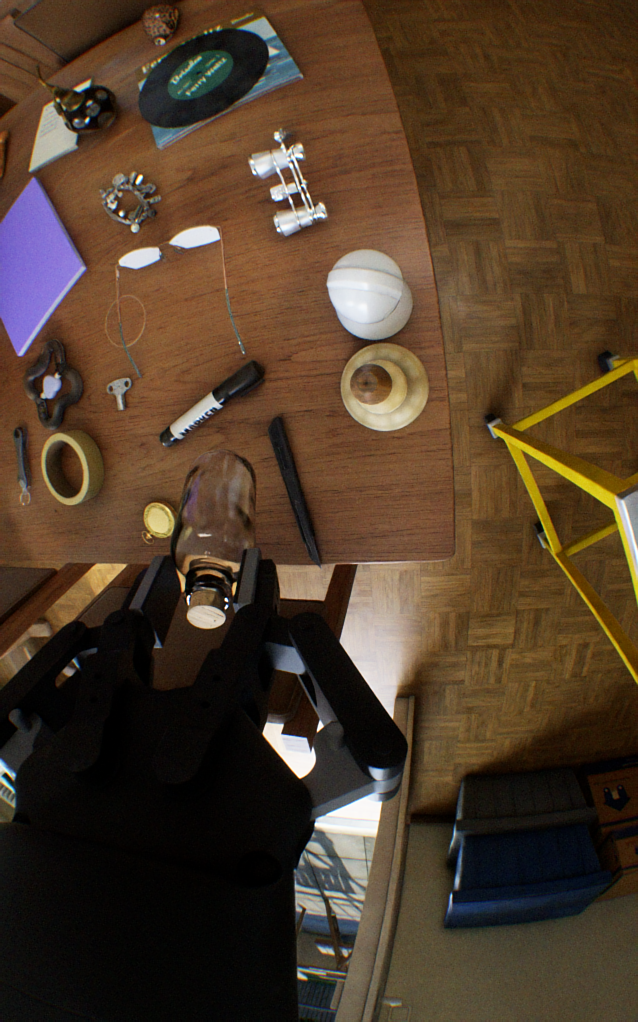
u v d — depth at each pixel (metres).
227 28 0.227
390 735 0.085
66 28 0.209
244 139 0.294
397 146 0.269
